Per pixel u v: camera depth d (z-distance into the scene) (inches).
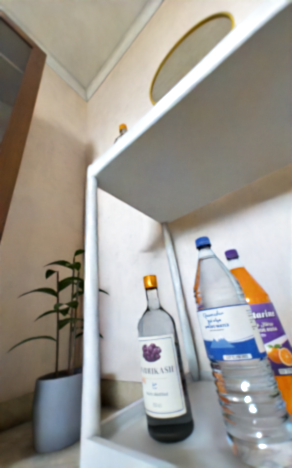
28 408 30.70
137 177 21.52
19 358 32.44
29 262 39.71
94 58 74.98
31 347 34.33
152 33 61.24
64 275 44.86
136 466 8.76
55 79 73.10
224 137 18.02
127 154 18.52
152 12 64.27
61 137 62.88
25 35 41.92
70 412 22.40
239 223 26.34
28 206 44.34
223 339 10.68
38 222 44.80
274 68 13.47
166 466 8.12
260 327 14.09
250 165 21.81
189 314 27.36
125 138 17.91
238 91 14.50
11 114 31.00
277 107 16.02
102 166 19.58
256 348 10.27
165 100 15.39
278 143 19.43
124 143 17.76
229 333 10.63
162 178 22.13
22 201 43.64
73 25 66.75
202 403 15.76
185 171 21.52
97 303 14.90
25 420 29.93
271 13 11.02
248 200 26.41
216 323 11.15
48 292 29.05
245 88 14.37
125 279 37.91
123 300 36.66
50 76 71.27
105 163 19.29
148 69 56.37
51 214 48.48
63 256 46.60
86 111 82.34
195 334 26.00
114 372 33.20
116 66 74.28
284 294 20.97
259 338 10.76
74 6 63.03
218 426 12.24
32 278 38.96
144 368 13.17
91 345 13.26
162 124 16.14
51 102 65.81
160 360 12.77
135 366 30.77
